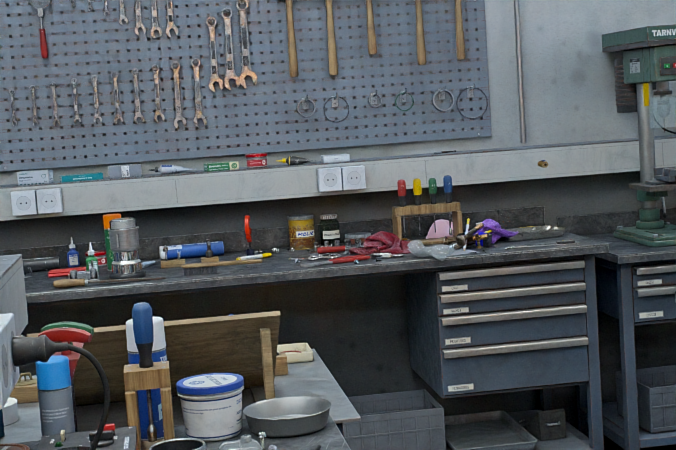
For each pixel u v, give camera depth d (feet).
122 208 14.660
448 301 13.672
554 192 16.030
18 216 14.493
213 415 6.607
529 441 14.517
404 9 15.465
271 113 15.338
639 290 14.163
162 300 15.413
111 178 14.680
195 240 15.360
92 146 15.056
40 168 14.990
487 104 15.655
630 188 15.065
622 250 14.357
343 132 15.491
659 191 15.004
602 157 15.466
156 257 15.308
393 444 14.240
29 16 14.814
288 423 6.568
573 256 13.940
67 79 14.943
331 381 8.459
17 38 14.817
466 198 15.866
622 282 14.225
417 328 15.017
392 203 15.730
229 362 8.015
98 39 14.954
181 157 15.225
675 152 15.600
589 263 13.975
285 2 15.235
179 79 15.137
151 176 14.673
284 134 15.385
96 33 14.945
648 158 15.263
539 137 15.935
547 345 13.885
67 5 14.867
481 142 15.829
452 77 15.632
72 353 6.481
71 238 14.989
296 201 15.548
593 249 13.760
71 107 14.979
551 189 16.020
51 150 14.990
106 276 13.887
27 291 13.092
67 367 6.178
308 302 15.685
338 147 15.565
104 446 5.780
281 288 15.618
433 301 13.976
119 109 15.027
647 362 16.424
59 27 14.876
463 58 15.478
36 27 14.837
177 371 8.023
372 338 15.849
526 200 15.985
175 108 15.119
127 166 14.708
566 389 16.293
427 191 15.783
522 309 13.912
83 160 15.056
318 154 15.536
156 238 15.288
